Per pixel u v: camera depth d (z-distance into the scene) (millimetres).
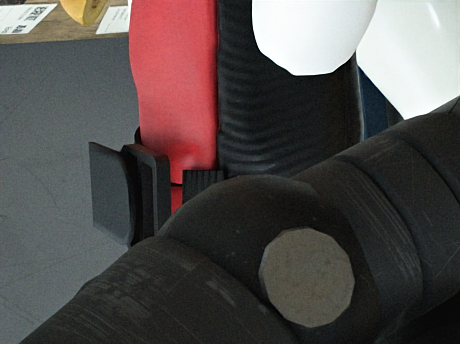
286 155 269
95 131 1338
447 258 141
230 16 259
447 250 141
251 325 124
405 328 156
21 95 1317
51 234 1317
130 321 122
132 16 309
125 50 1354
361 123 284
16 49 1318
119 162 291
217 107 268
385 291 137
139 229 292
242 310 124
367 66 461
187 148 276
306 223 132
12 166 1309
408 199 140
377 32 436
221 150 269
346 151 149
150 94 301
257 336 123
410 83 441
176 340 120
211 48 264
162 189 273
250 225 131
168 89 283
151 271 128
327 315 129
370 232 136
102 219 315
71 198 1326
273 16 249
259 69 261
